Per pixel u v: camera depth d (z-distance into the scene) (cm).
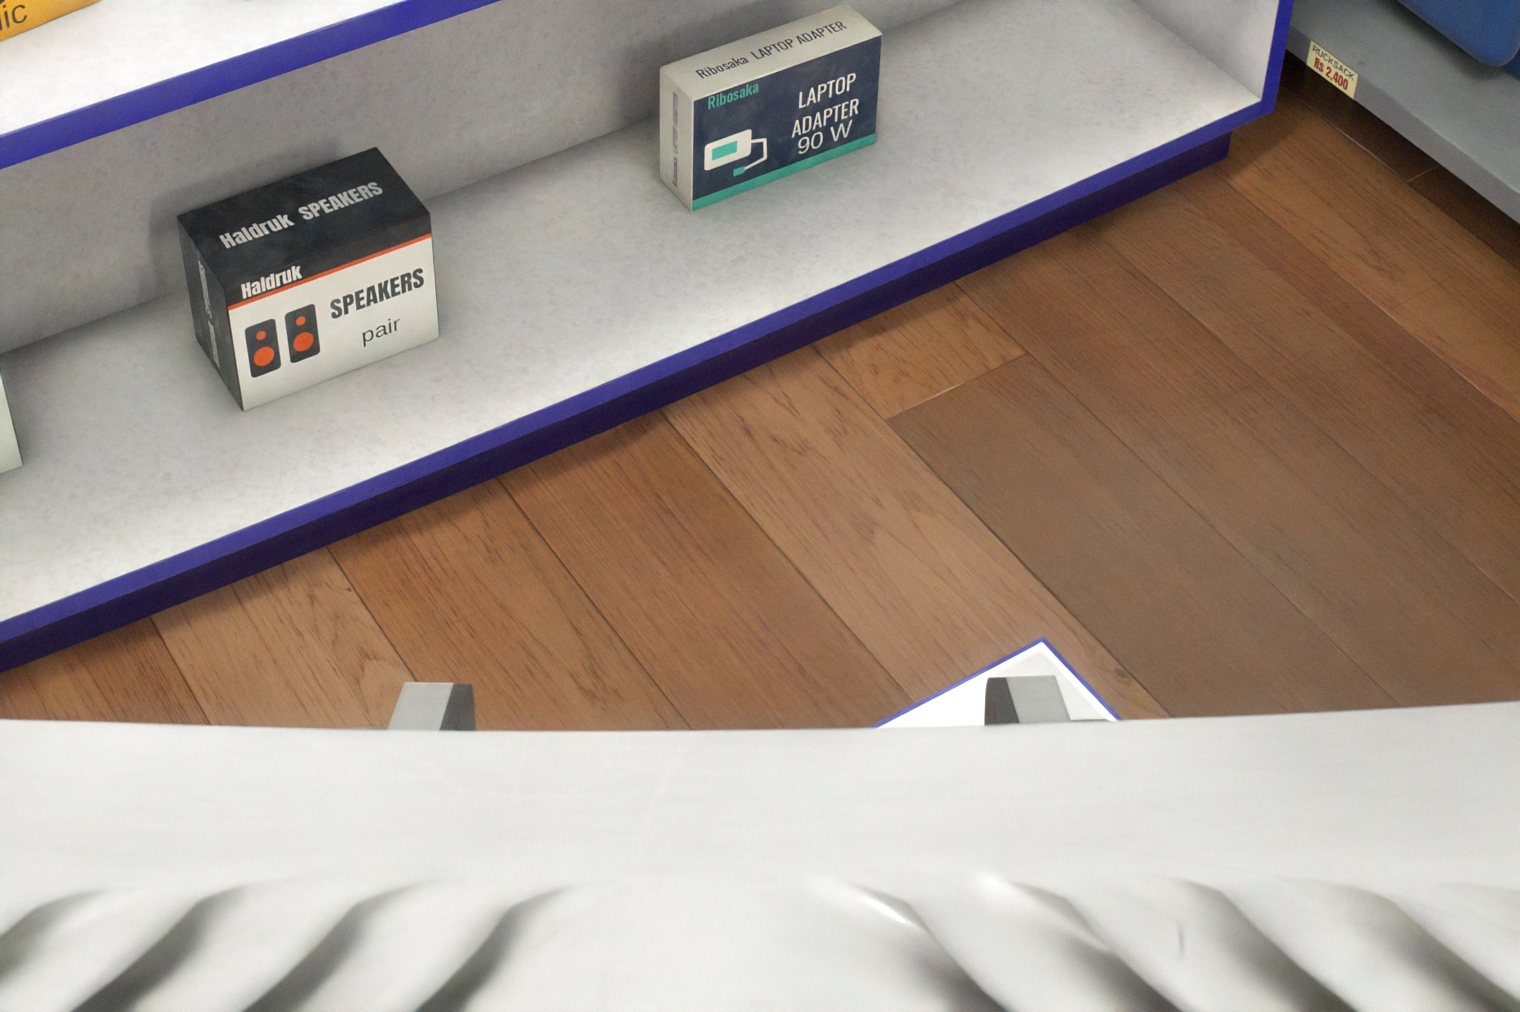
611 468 174.5
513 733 6.0
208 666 159.0
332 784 5.7
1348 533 166.0
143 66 132.4
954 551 166.6
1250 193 198.9
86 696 156.7
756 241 182.1
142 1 137.7
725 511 170.6
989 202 185.2
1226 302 187.5
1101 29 204.2
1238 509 168.6
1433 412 175.9
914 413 178.4
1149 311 187.0
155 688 157.3
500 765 5.8
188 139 172.0
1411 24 201.7
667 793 5.6
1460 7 191.9
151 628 161.9
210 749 5.9
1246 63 195.6
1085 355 183.0
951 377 181.5
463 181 188.1
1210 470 172.1
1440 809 5.2
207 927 5.1
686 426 178.0
